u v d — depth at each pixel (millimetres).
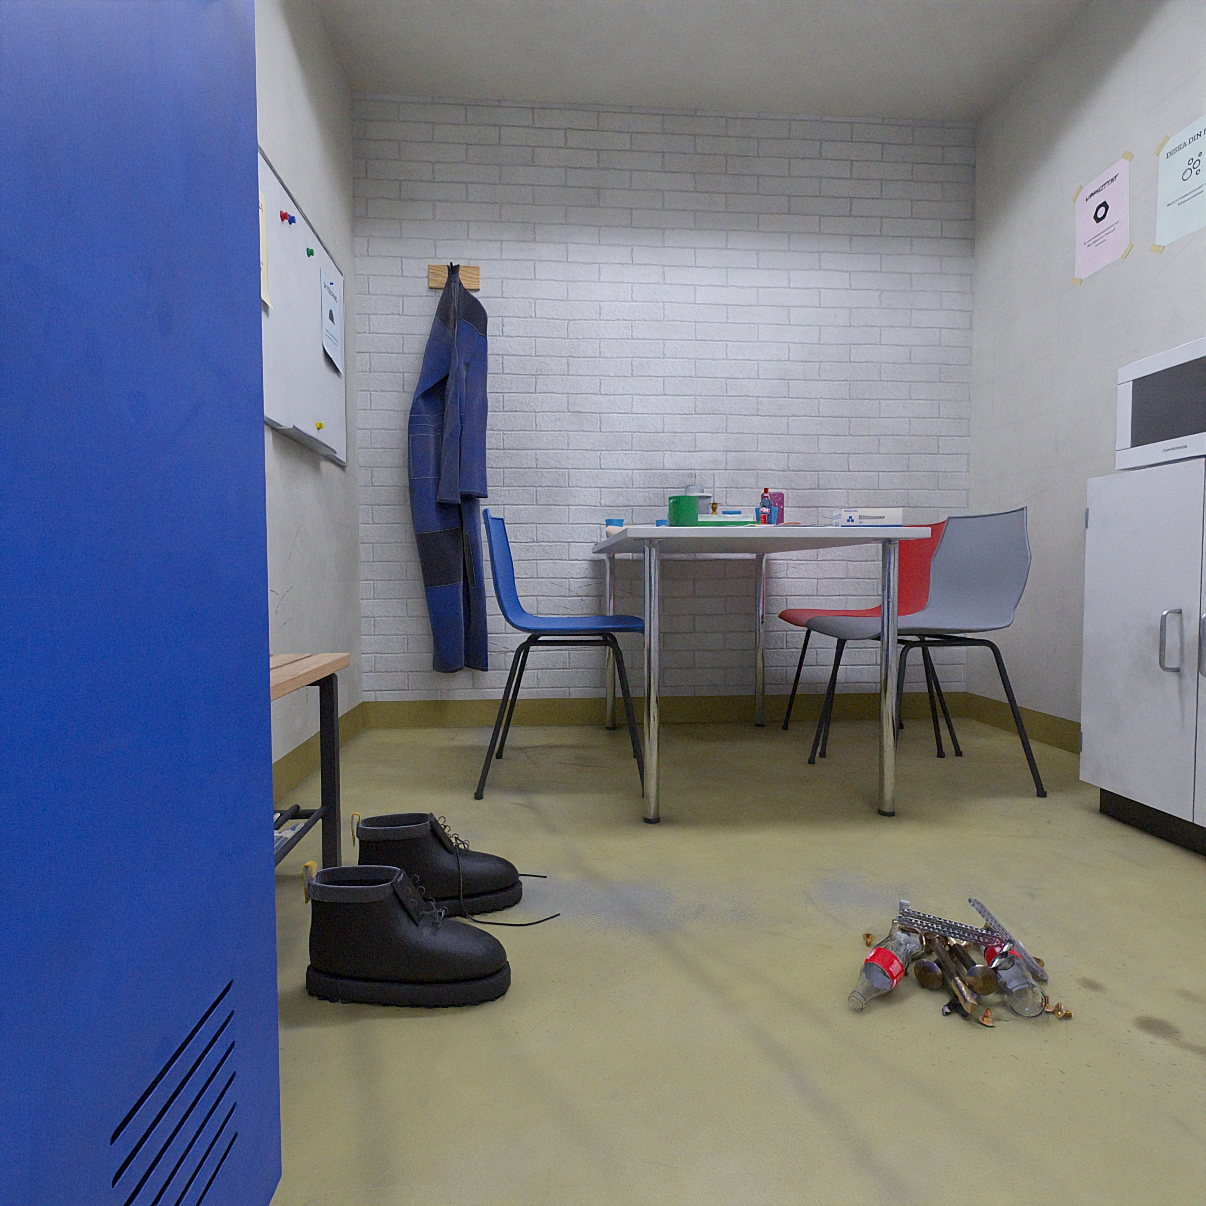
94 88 342
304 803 1898
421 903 1053
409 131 2750
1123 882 1395
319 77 2332
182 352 424
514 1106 812
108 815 349
